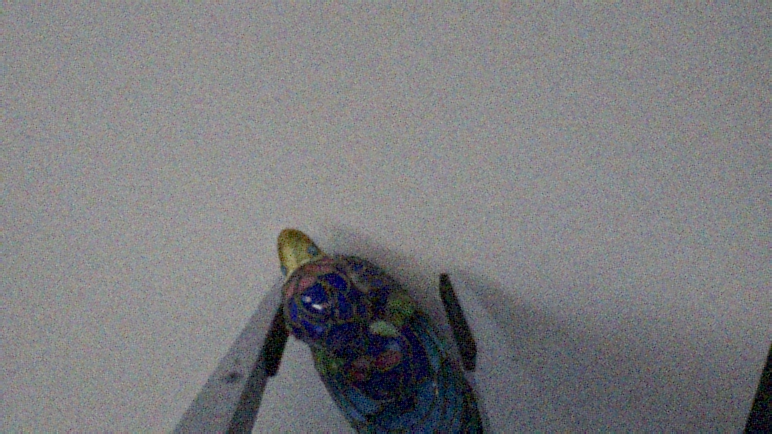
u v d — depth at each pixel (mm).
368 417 99
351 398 99
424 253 123
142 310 122
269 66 125
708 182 124
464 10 126
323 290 81
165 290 122
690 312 122
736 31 126
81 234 123
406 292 112
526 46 125
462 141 124
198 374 121
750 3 126
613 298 122
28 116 124
